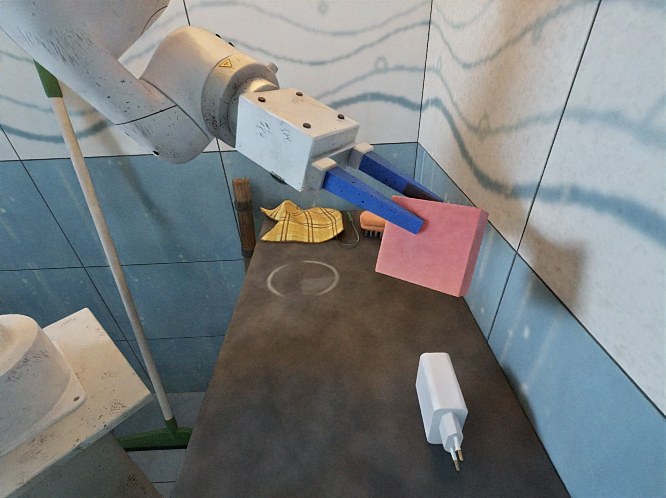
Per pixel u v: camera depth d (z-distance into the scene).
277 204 0.803
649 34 0.197
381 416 0.348
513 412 0.346
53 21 0.210
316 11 0.591
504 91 0.360
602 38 0.230
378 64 0.640
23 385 0.306
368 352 0.419
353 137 0.277
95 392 0.354
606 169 0.231
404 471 0.303
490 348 0.418
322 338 0.441
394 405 0.357
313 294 0.518
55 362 0.345
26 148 0.714
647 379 0.208
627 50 0.212
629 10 0.209
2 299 0.951
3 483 0.284
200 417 0.355
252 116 0.251
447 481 0.295
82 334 0.427
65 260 0.880
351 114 0.690
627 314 0.220
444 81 0.543
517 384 0.361
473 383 0.376
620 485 0.233
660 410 0.202
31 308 0.973
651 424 0.207
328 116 0.266
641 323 0.210
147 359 0.897
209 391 0.381
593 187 0.243
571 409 0.278
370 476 0.301
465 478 0.297
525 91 0.322
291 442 0.329
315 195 0.792
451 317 0.465
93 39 0.225
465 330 0.443
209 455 0.322
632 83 0.209
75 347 0.409
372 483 0.296
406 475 0.300
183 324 1.025
